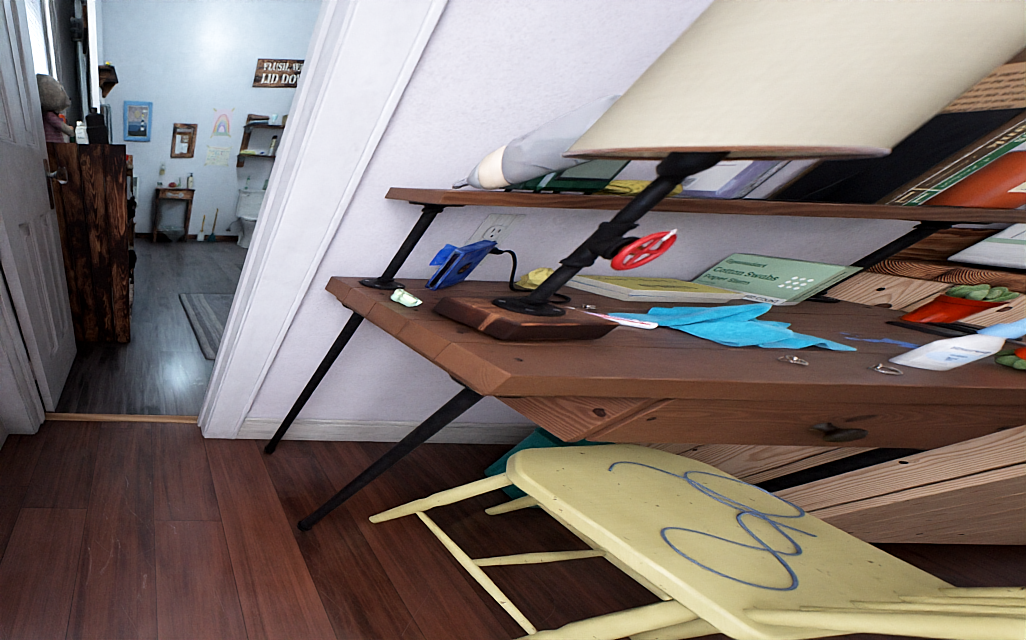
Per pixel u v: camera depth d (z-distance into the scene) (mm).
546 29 445
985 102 430
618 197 473
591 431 461
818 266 578
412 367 943
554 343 438
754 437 461
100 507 955
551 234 653
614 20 438
